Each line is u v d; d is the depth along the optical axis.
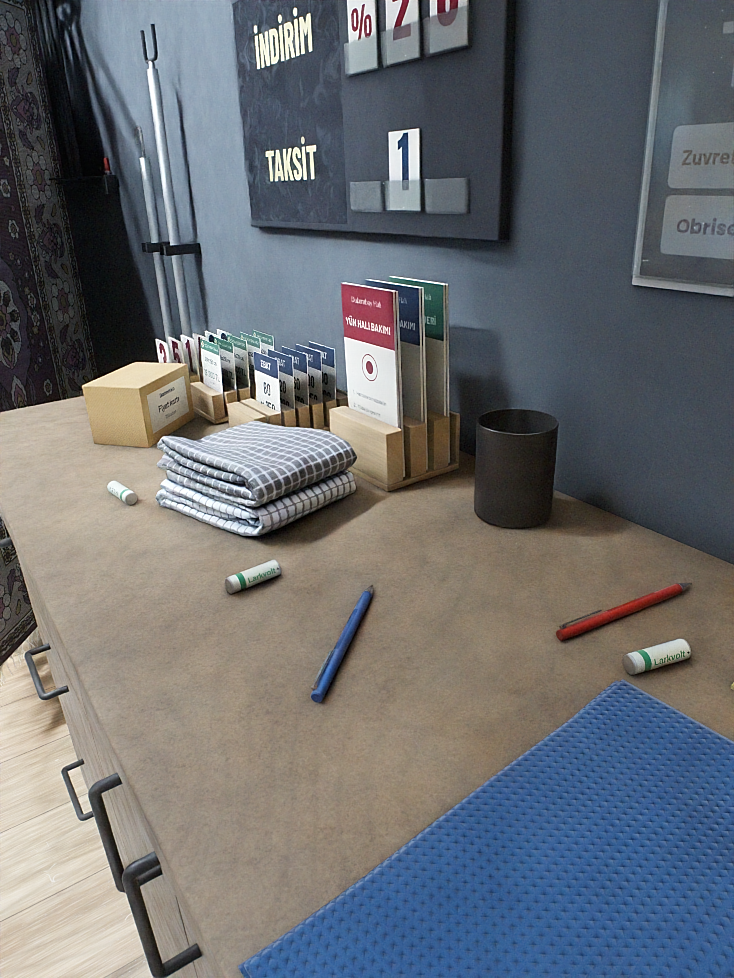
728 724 0.429
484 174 0.708
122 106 1.578
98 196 1.920
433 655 0.506
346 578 0.608
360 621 0.548
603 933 0.308
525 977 0.292
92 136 1.826
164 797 0.394
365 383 0.790
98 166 1.830
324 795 0.392
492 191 0.705
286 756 0.421
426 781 0.399
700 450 0.607
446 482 0.791
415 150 0.777
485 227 0.727
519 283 0.730
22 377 1.661
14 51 1.575
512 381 0.778
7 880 1.311
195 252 1.409
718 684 0.464
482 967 0.297
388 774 0.405
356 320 0.768
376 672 0.490
